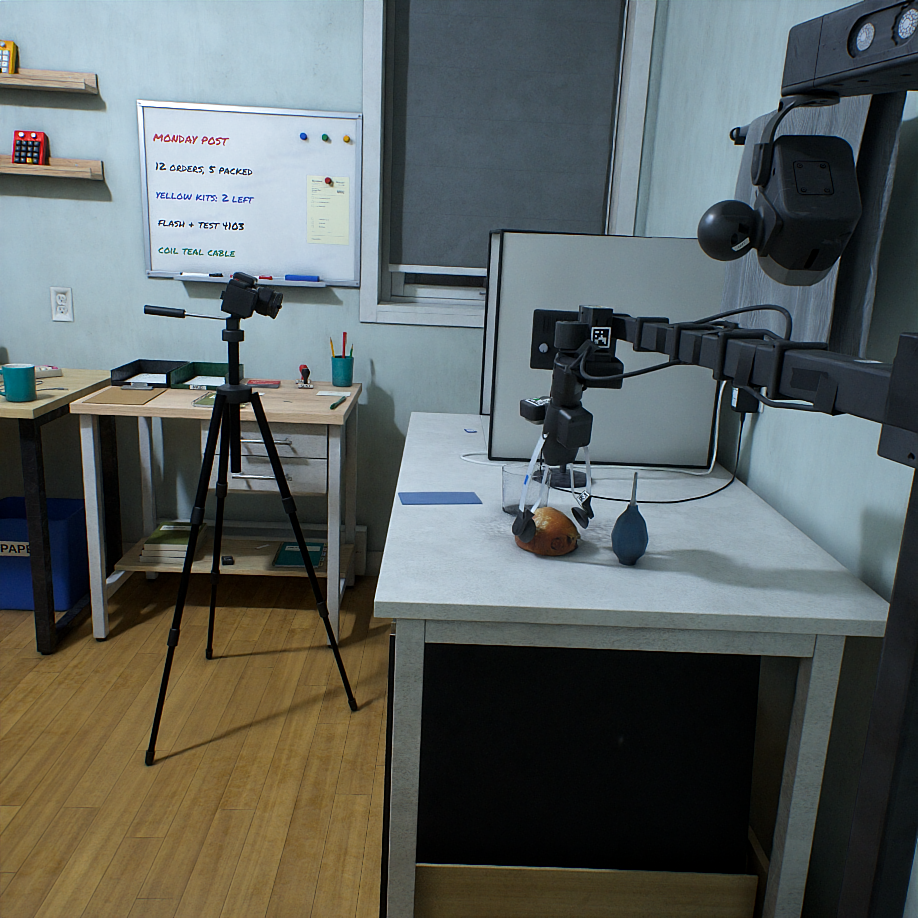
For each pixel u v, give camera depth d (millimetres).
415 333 3013
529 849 1381
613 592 1230
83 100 2811
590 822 1378
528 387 1891
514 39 2873
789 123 1427
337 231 2913
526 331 1861
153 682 2416
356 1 2749
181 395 2600
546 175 2978
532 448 1926
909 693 684
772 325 1441
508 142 2950
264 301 2013
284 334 3007
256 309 2025
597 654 1349
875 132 1219
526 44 2877
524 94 2914
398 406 3077
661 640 1197
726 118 2125
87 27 2758
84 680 2412
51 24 2755
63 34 2762
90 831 1824
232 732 2194
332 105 2824
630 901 1359
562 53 2886
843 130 1221
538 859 1383
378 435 3103
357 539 3129
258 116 2820
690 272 1835
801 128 1351
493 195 2991
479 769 1365
